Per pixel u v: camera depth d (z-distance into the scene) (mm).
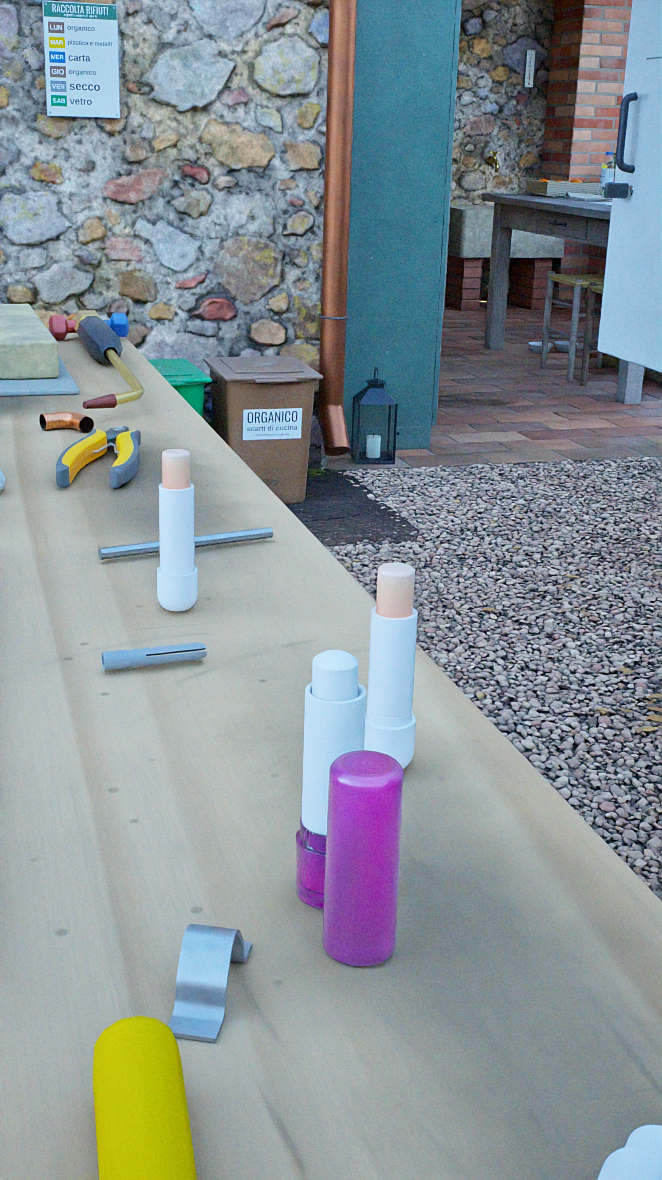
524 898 360
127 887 359
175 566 549
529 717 2490
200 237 3876
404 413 4462
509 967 330
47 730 450
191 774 422
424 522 3713
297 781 420
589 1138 275
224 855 376
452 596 3103
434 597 3100
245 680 495
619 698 2583
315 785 340
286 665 509
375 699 416
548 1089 288
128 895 355
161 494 541
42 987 317
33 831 386
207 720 461
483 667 2716
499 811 405
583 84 7741
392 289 4305
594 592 3155
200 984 307
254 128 3817
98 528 673
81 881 361
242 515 702
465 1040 303
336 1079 289
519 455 4476
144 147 3740
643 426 4979
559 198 6210
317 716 333
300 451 3766
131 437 811
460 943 339
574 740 2396
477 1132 275
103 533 665
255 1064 293
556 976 327
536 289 8092
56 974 322
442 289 4356
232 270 3935
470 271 7930
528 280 8132
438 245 4300
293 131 3860
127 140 3724
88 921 343
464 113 8016
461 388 5602
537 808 408
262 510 712
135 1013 309
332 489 3989
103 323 1165
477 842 387
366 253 4240
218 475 780
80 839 382
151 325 3924
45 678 491
